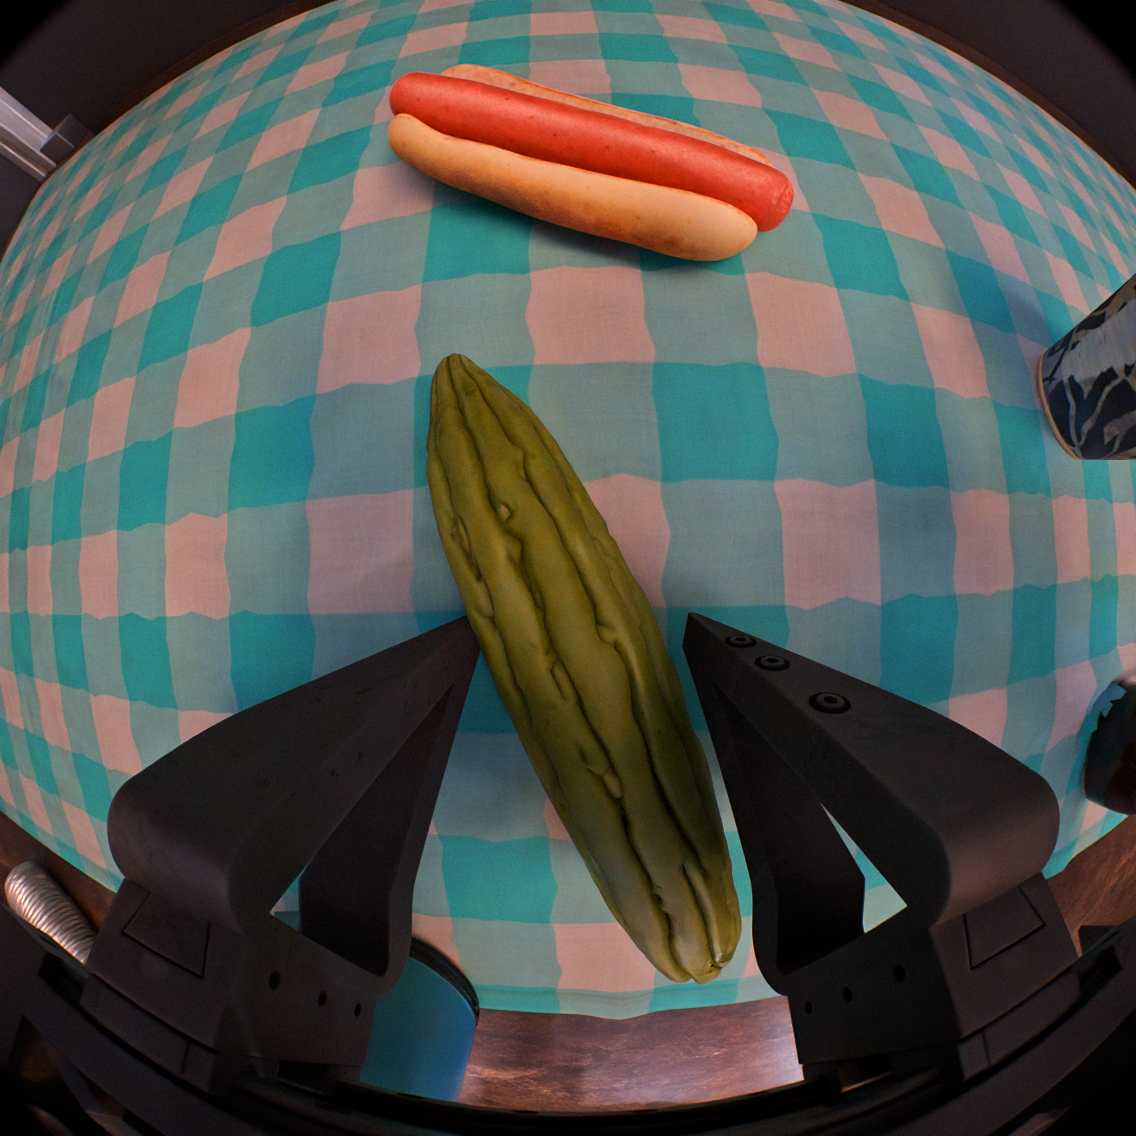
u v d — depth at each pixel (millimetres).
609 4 120
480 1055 117
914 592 113
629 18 120
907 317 114
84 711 124
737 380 116
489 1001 116
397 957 55
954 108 112
